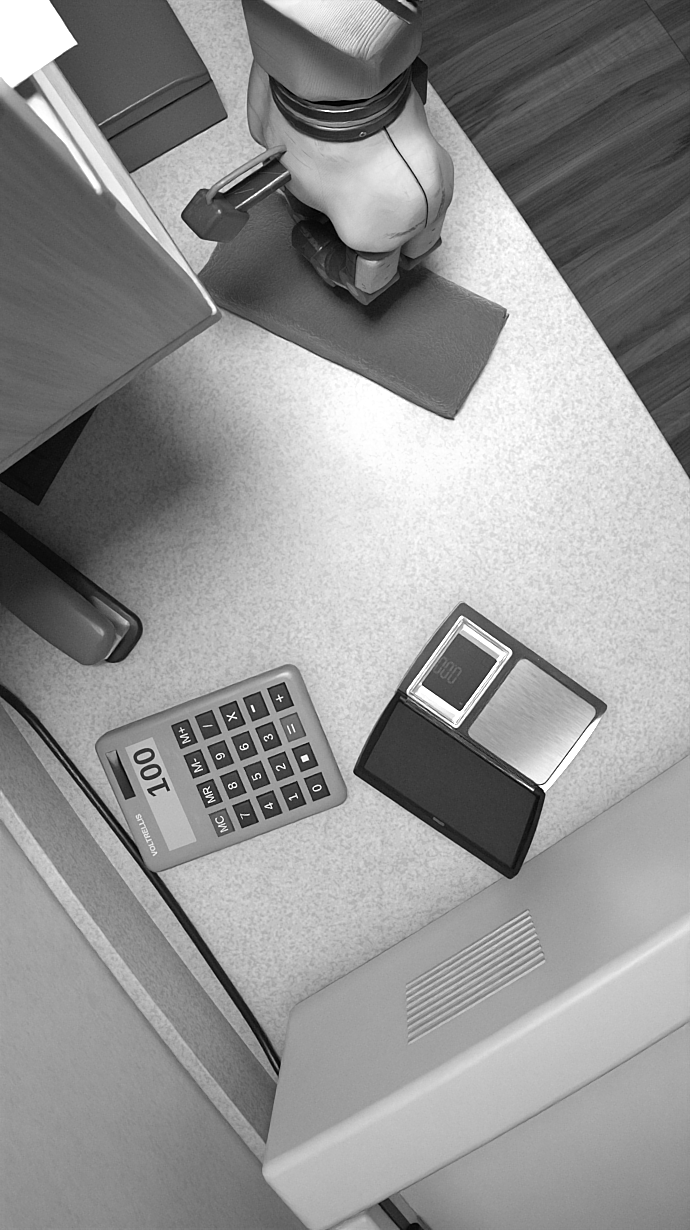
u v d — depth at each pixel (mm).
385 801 722
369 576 706
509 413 693
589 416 693
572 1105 568
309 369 692
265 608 708
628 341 1567
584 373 690
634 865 609
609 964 525
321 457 698
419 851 725
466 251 683
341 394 693
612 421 693
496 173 1543
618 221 1548
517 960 588
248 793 706
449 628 701
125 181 272
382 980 678
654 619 707
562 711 704
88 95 585
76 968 623
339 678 713
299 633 710
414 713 700
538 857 709
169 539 704
